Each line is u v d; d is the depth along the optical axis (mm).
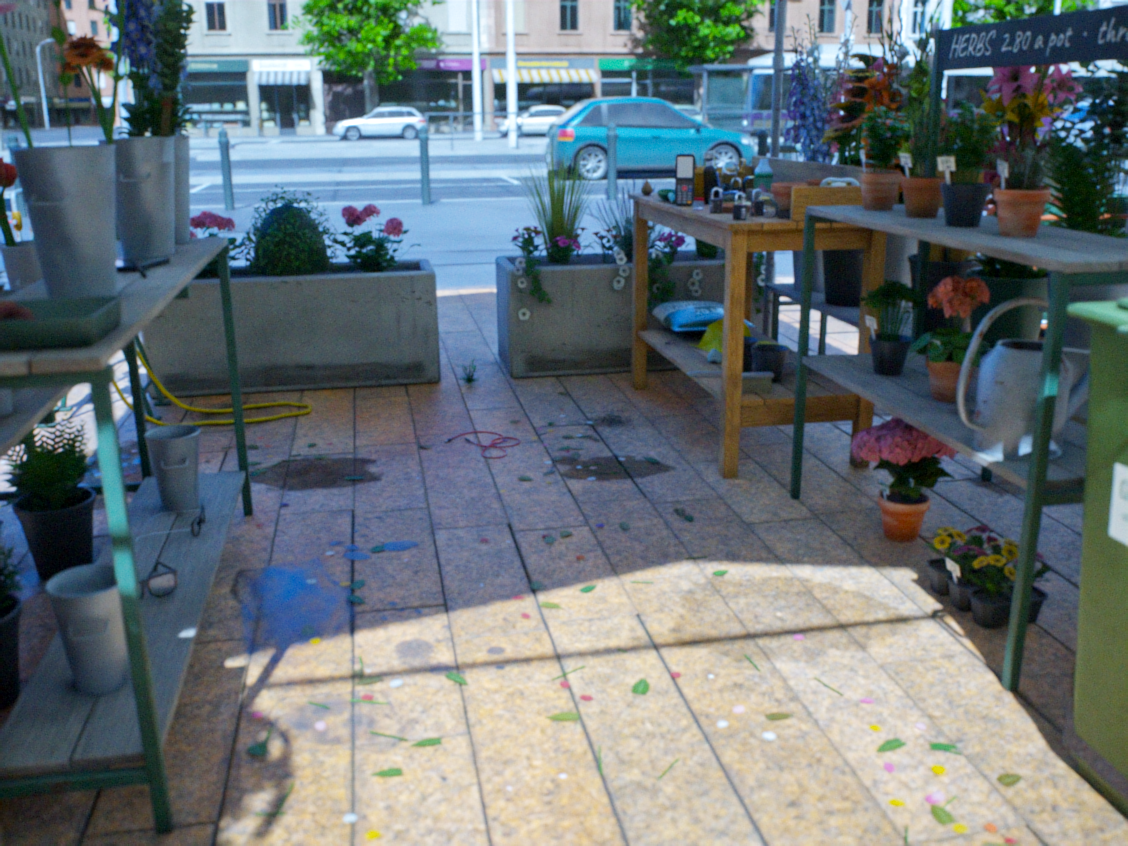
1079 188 2472
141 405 2901
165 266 2304
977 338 2074
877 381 2723
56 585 1841
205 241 2752
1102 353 1622
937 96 2870
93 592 1894
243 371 4335
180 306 4214
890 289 2723
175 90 2643
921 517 2797
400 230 4341
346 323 4361
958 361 2439
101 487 2943
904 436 2688
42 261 1832
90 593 1892
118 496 1525
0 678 2020
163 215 2445
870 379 2743
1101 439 1649
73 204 1789
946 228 2358
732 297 3157
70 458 2616
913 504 2764
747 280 4344
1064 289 1855
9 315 1501
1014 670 2072
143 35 2538
